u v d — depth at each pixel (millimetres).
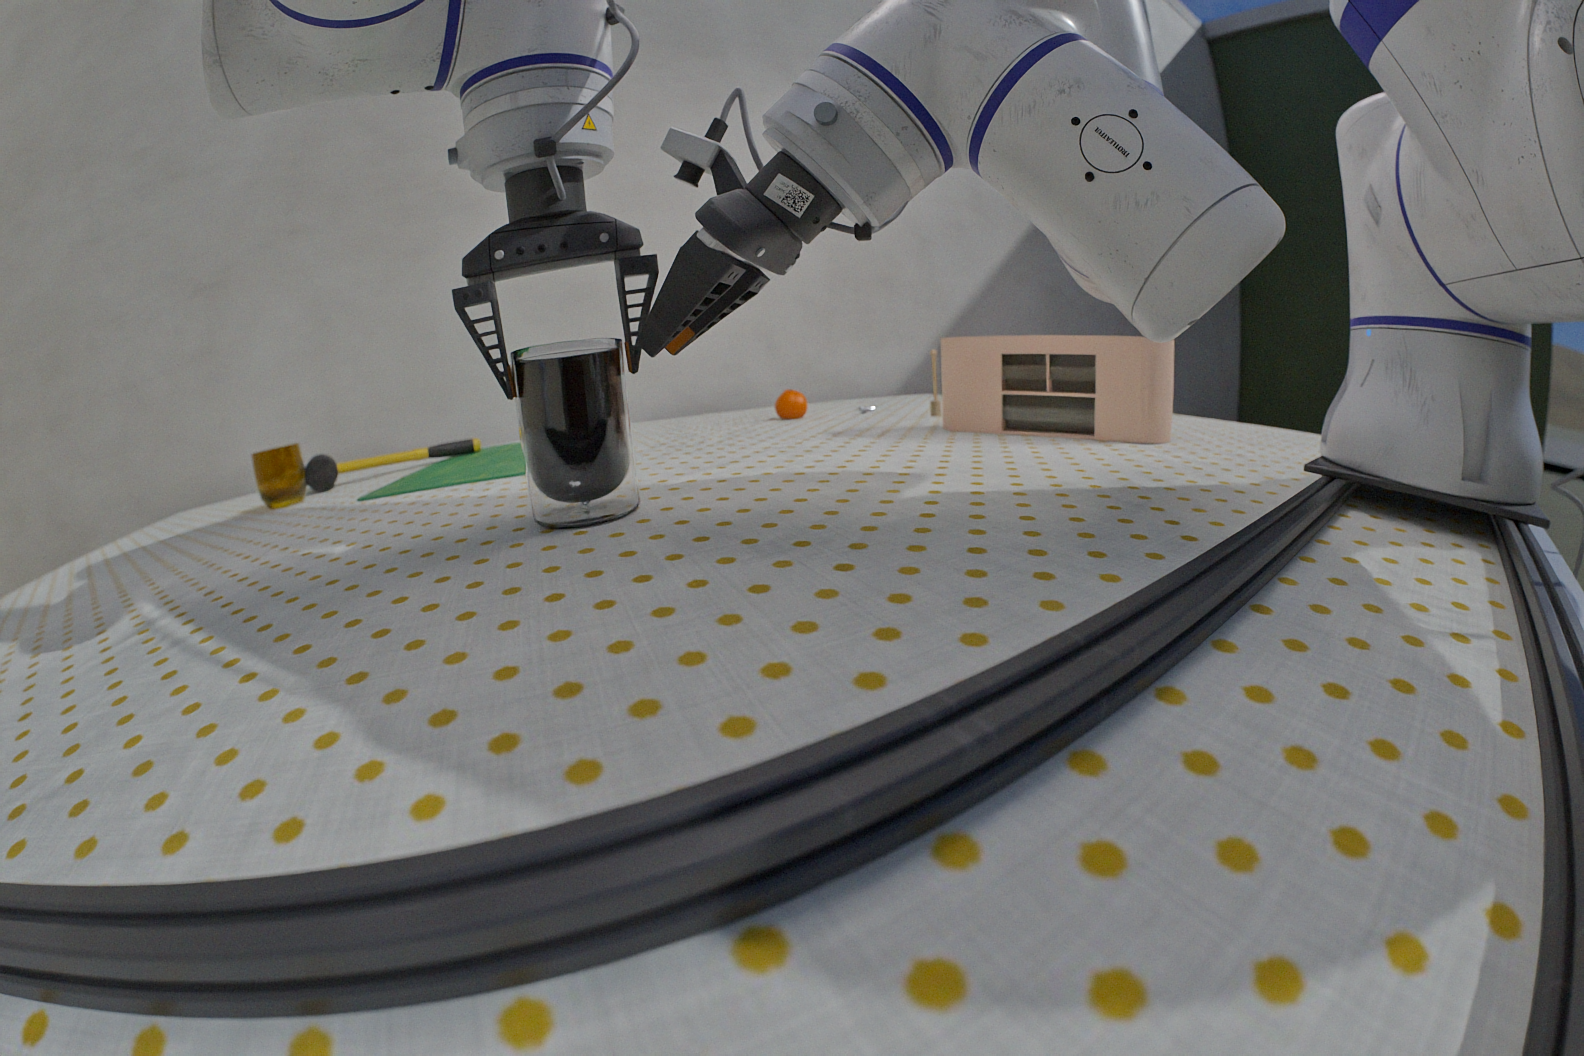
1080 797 101
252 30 104
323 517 451
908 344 1525
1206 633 149
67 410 495
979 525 294
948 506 336
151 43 353
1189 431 639
